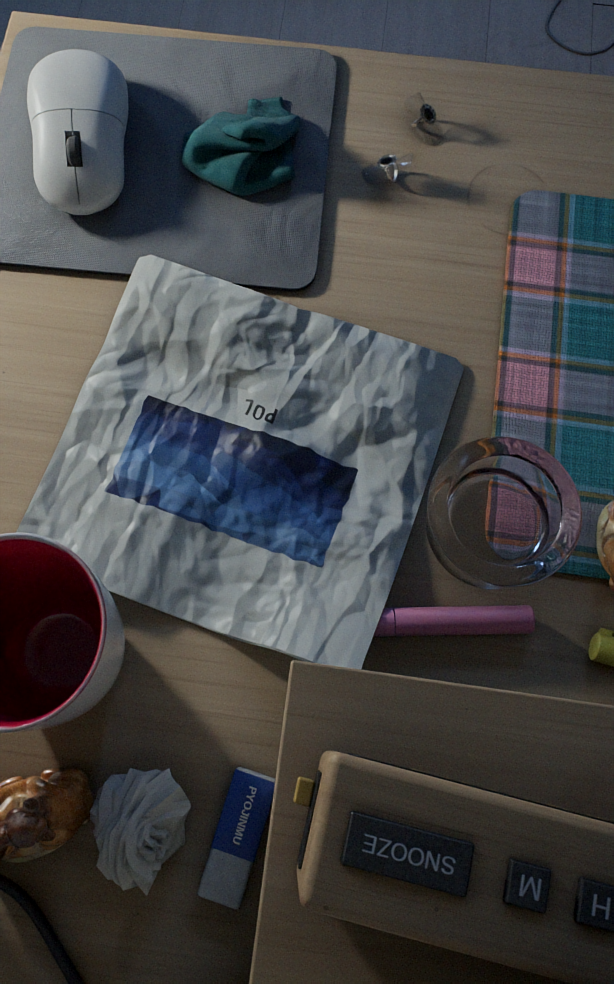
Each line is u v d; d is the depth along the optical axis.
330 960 0.309
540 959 0.252
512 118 0.542
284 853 0.320
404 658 0.444
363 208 0.524
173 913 0.409
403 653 0.444
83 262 0.509
